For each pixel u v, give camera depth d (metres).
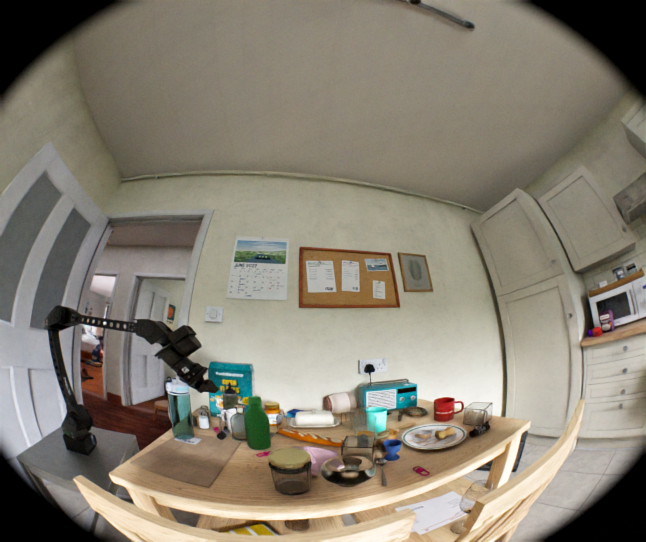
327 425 0.641
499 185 1.433
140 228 1.971
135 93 0.519
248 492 0.209
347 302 1.120
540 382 0.771
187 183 1.264
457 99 0.731
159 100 0.646
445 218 1.623
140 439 0.890
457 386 1.025
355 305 1.115
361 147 1.234
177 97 0.672
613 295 0.471
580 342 0.591
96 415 0.929
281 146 1.211
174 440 0.372
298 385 0.900
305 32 0.397
